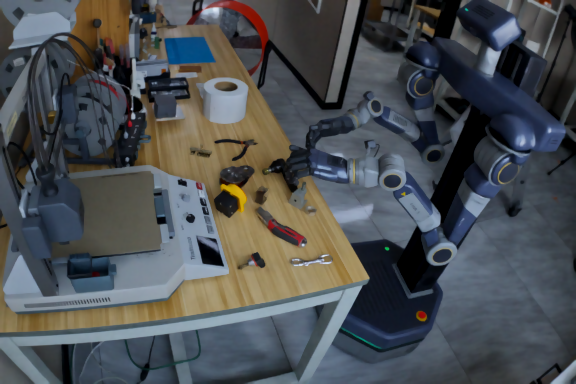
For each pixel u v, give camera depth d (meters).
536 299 1.807
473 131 1.081
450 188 1.208
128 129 1.101
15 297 0.595
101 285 0.647
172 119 1.217
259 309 0.819
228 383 1.320
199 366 1.355
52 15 0.643
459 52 0.992
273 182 1.095
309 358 1.146
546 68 3.690
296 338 1.521
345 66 2.884
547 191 2.731
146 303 0.735
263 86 3.257
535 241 2.205
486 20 0.763
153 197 0.833
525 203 2.532
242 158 1.161
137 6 1.300
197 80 1.530
